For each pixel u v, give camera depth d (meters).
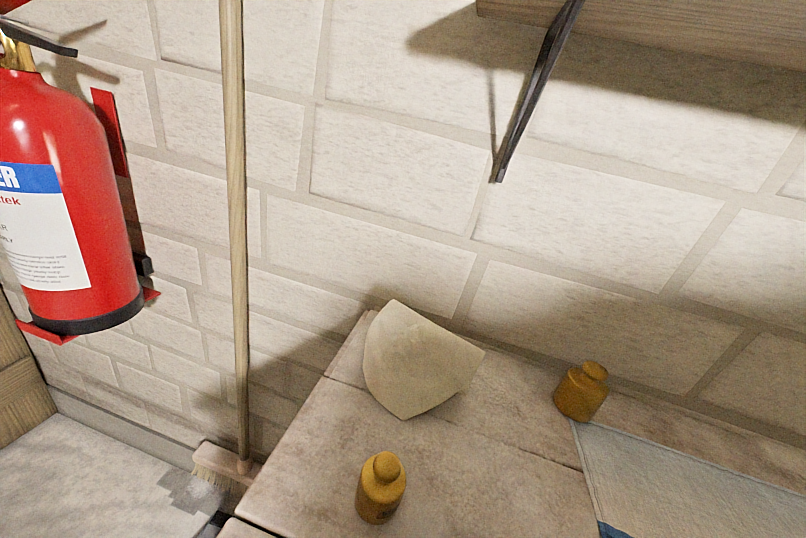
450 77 0.367
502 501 0.298
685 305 0.406
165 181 0.540
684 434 0.421
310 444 0.310
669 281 0.399
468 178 0.407
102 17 0.448
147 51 0.452
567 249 0.412
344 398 0.365
